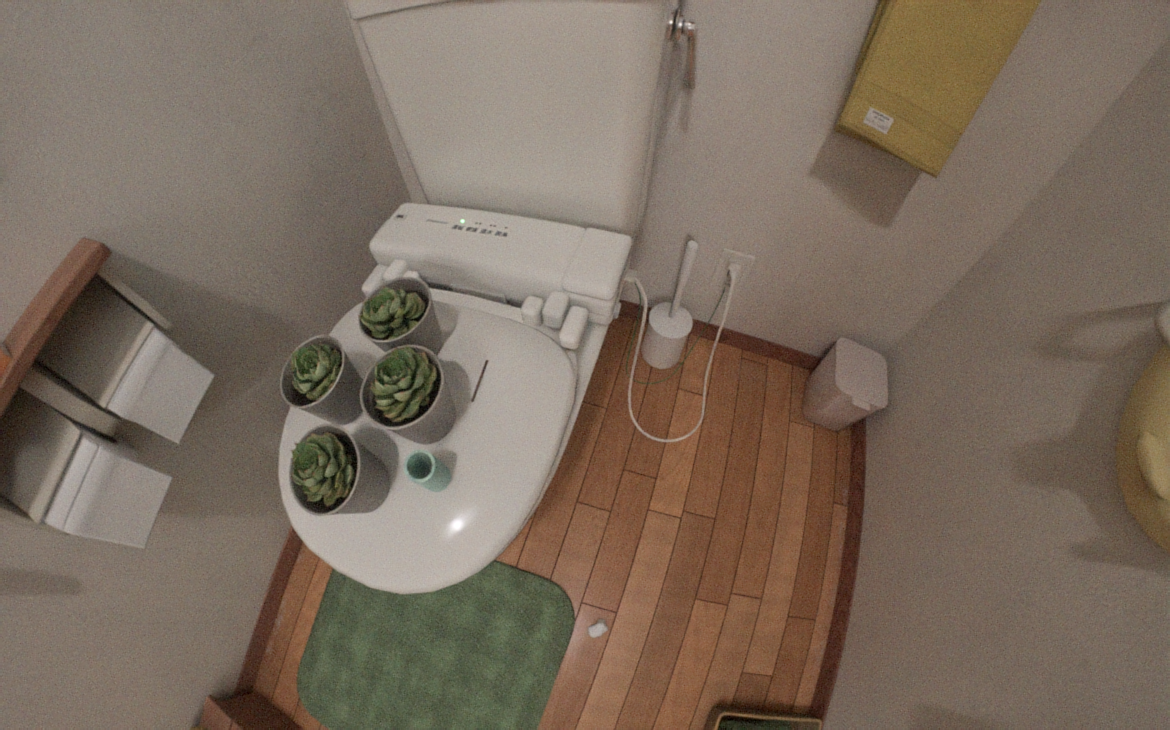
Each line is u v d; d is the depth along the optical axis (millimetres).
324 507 311
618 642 655
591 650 648
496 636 653
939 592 392
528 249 493
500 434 410
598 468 831
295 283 598
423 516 367
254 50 324
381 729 534
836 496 775
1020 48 190
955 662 299
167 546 381
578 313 473
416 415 362
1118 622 117
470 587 700
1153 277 141
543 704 584
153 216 293
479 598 690
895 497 601
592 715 580
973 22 174
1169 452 109
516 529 374
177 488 405
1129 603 114
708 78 443
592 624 675
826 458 822
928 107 275
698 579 711
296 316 623
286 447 403
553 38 307
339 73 492
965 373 478
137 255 287
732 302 846
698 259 773
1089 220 222
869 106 323
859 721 408
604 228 547
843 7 278
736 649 633
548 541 758
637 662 633
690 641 649
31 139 118
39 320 145
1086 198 222
